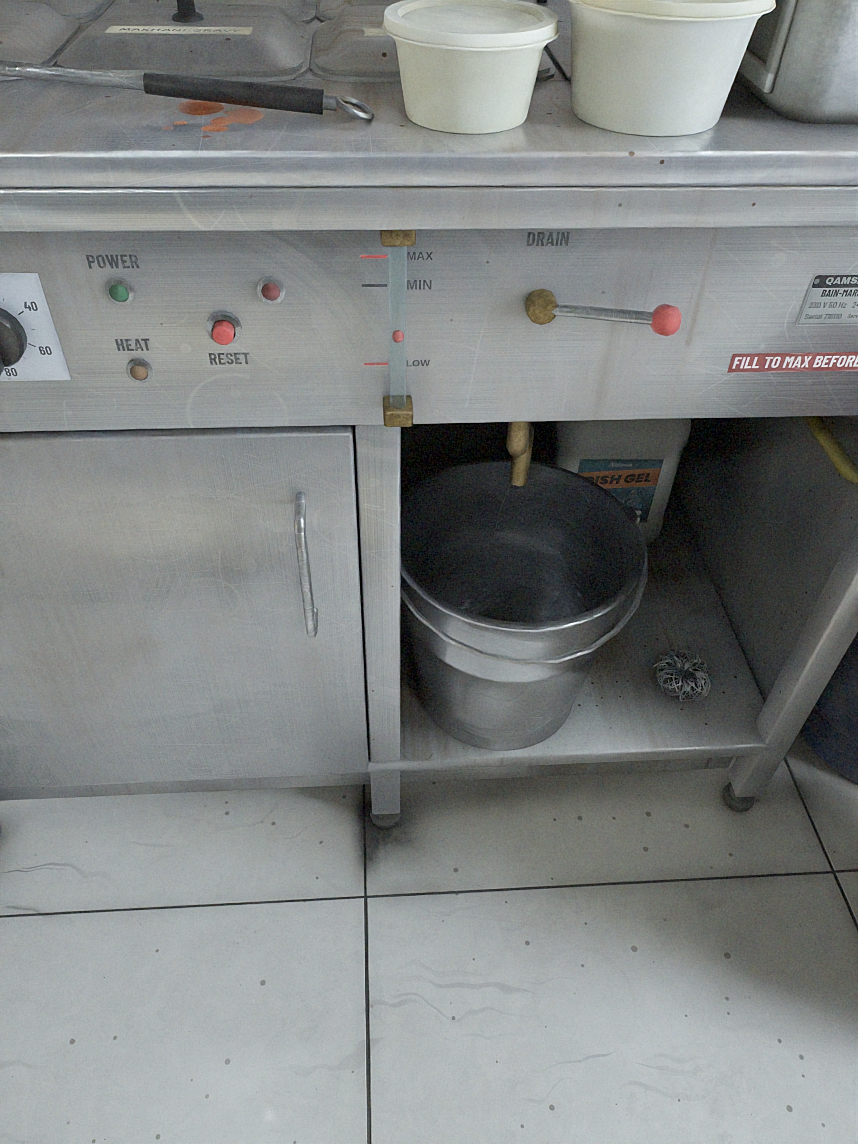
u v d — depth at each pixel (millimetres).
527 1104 873
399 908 1019
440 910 1018
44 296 553
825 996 956
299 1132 851
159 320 571
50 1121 854
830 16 476
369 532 728
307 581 706
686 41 458
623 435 1108
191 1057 898
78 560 724
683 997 952
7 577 732
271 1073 889
